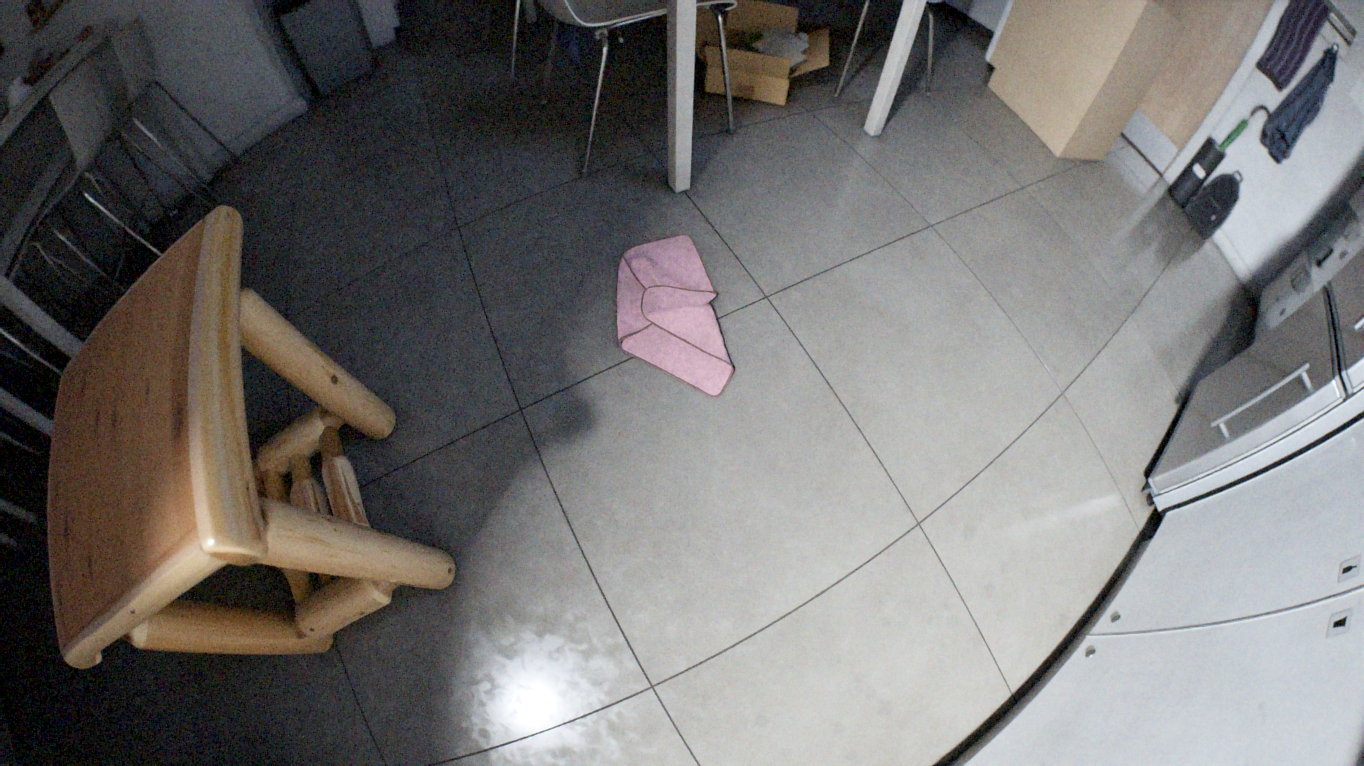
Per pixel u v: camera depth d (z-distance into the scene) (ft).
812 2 6.432
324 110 5.185
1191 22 2.764
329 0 4.155
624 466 2.921
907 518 2.747
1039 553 2.574
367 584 2.075
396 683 2.234
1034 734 1.551
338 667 2.228
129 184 3.640
